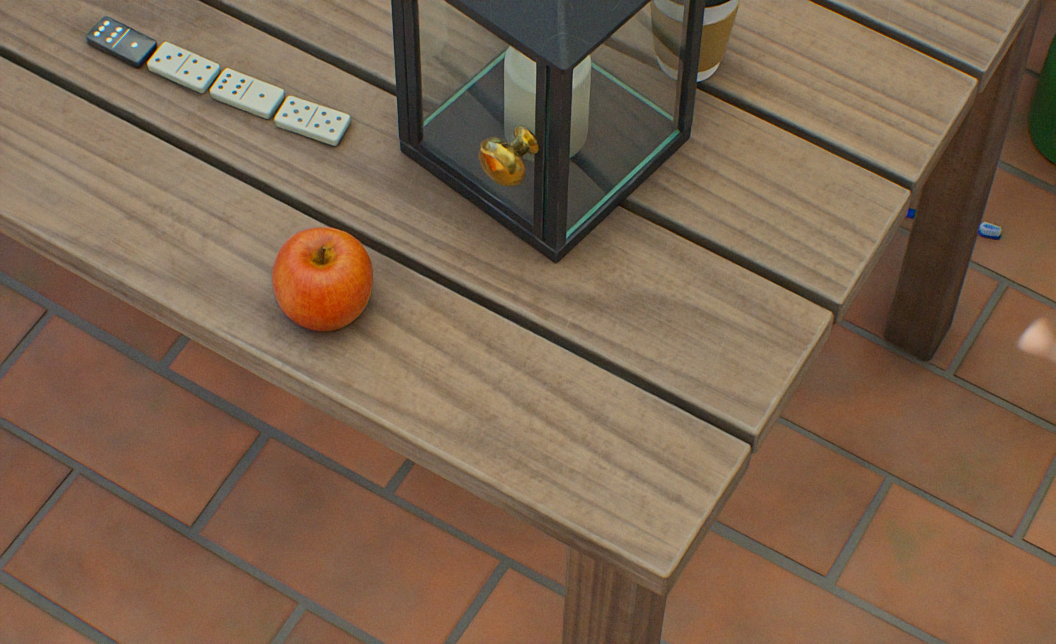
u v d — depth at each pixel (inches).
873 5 62.31
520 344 56.01
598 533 53.10
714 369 55.66
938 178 81.43
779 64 61.09
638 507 53.49
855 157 59.52
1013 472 87.57
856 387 89.73
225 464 87.62
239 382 89.77
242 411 89.10
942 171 81.00
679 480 53.90
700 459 54.23
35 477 87.17
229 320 56.36
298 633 83.67
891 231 58.49
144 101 60.27
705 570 85.23
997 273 92.96
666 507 53.50
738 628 83.89
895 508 86.73
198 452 87.91
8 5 62.21
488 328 56.27
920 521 86.40
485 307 56.75
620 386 55.36
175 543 85.68
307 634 83.65
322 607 84.37
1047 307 91.92
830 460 87.85
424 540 85.87
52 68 60.92
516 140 53.78
